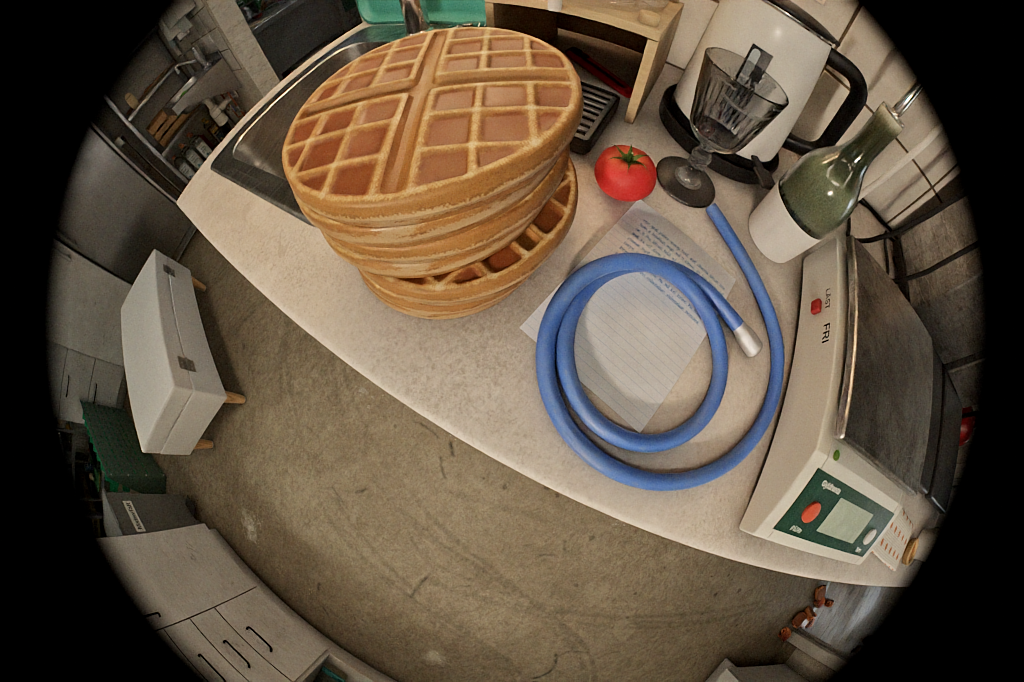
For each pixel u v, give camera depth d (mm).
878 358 146
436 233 140
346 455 1056
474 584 920
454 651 818
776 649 663
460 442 1074
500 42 151
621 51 379
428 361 245
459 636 844
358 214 119
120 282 870
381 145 124
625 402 234
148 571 325
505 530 983
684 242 272
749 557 188
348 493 1014
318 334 253
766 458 214
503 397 237
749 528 175
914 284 213
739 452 206
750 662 668
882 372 143
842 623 589
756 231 265
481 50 146
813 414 170
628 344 246
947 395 172
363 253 156
